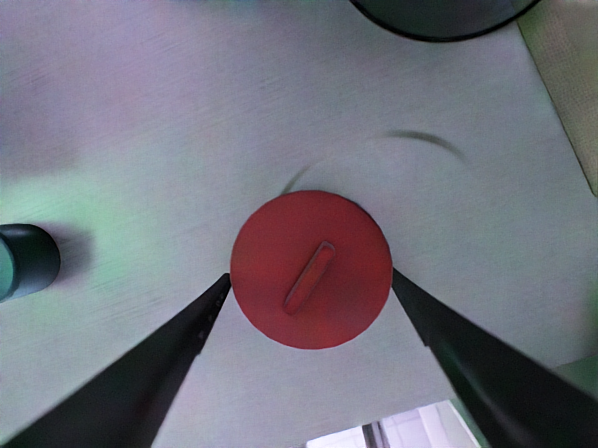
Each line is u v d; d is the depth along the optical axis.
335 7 0.148
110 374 0.083
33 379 0.180
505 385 0.074
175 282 0.168
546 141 0.149
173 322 0.109
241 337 0.169
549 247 0.154
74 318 0.174
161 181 0.163
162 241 0.166
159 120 0.159
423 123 0.152
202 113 0.158
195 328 0.106
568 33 0.143
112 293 0.171
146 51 0.156
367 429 0.562
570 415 0.065
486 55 0.147
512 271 0.157
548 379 0.076
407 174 0.155
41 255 0.159
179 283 0.168
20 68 0.161
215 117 0.157
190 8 0.152
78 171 0.165
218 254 0.165
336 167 0.156
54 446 0.063
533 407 0.068
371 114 0.153
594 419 0.064
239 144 0.158
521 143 0.150
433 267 0.159
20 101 0.163
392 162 0.154
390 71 0.150
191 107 0.158
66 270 0.171
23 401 0.182
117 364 0.088
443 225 0.156
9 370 0.180
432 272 0.159
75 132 0.163
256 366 0.171
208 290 0.135
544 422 0.064
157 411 0.077
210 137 0.159
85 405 0.073
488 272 0.157
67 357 0.177
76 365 0.177
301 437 0.174
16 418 0.183
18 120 0.164
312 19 0.150
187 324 0.107
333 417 0.171
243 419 0.174
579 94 0.145
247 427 0.175
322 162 0.157
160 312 0.171
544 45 0.144
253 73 0.154
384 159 0.155
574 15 0.142
